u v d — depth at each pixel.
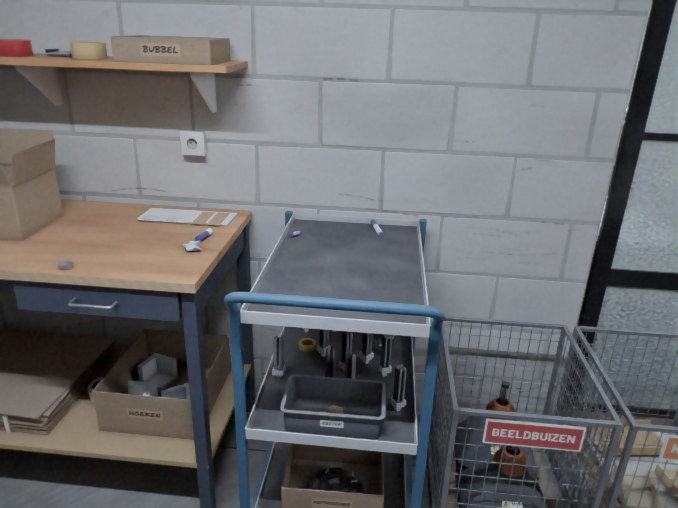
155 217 1.894
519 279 2.025
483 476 1.557
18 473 1.966
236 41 1.807
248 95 1.870
